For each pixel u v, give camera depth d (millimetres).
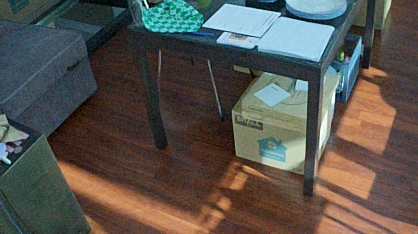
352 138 2396
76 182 2384
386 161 2243
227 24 1914
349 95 2662
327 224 2012
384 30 3165
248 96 2112
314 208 2089
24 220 1707
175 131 2599
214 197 2212
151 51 3267
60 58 2520
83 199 2288
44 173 1758
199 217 2131
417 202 2023
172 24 1961
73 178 2408
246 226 2062
